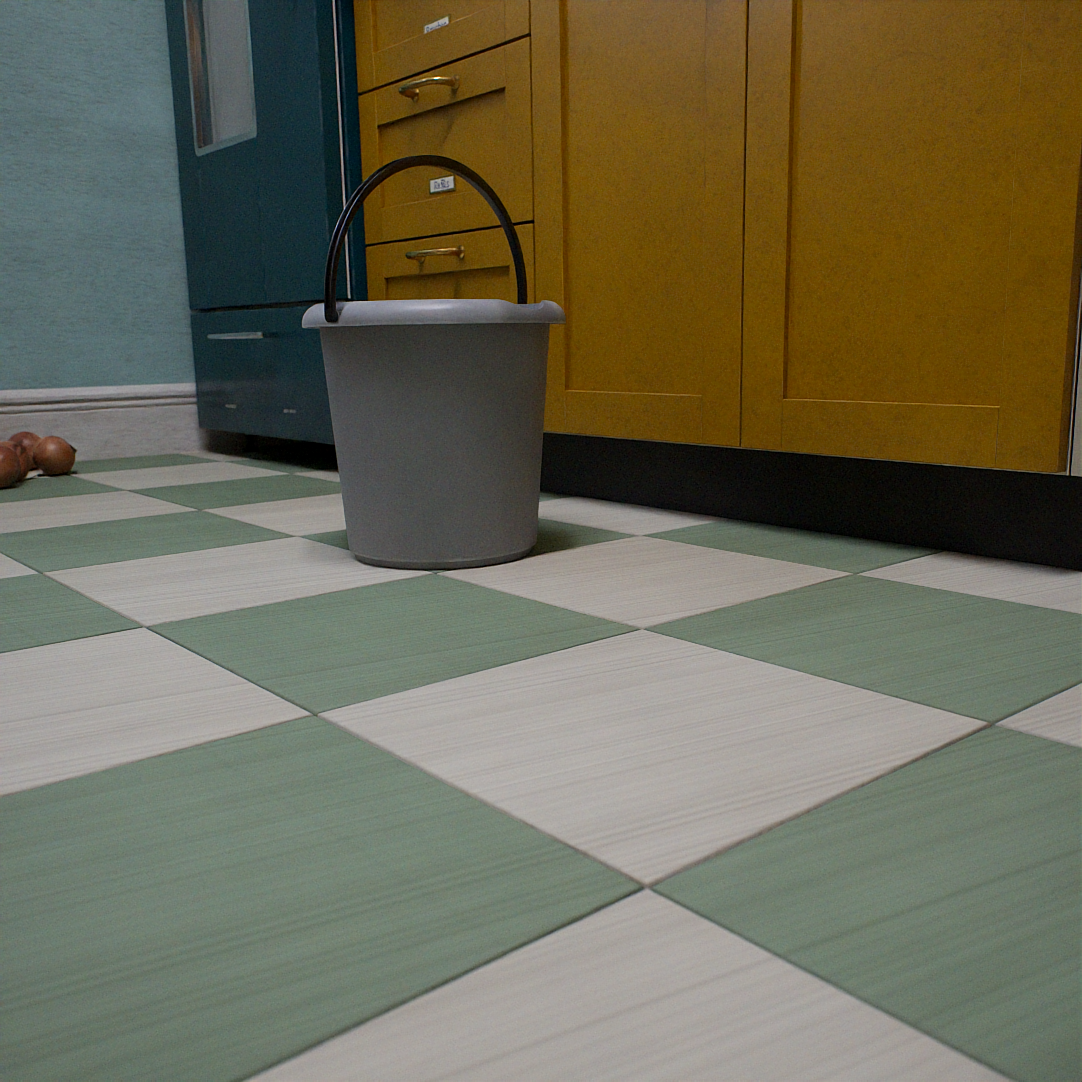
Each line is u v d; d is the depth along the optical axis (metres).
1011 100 1.008
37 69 2.150
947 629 0.876
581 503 1.572
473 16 1.573
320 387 1.938
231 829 0.540
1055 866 0.489
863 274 1.149
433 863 0.500
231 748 0.648
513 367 1.112
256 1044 0.375
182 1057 0.369
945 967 0.413
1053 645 0.827
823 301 1.191
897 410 1.130
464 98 1.614
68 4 2.172
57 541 1.345
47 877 0.496
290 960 0.425
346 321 1.069
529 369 1.133
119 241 2.290
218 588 1.070
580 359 1.505
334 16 1.810
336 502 1.627
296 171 1.902
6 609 1.002
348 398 1.120
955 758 0.613
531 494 1.179
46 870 0.503
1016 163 1.004
